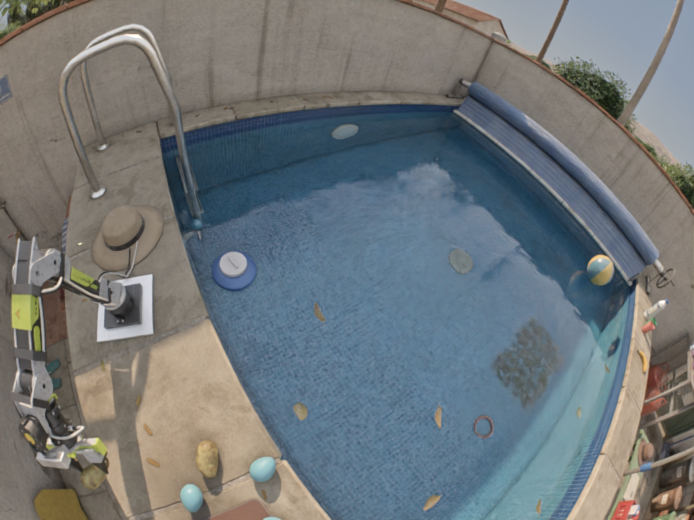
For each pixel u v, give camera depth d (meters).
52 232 1.209
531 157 2.307
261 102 1.648
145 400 0.548
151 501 0.376
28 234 1.036
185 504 0.381
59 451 0.204
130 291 0.694
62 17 0.443
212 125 1.436
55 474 0.549
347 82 2.003
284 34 1.397
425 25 1.853
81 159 0.730
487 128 2.572
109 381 0.535
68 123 0.590
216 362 0.680
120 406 0.508
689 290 1.301
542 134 2.103
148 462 0.445
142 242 0.819
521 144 2.353
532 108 2.408
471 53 2.412
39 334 0.257
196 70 1.260
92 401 0.477
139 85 1.088
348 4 1.414
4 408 0.431
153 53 0.661
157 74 0.735
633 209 1.808
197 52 1.174
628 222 1.626
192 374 0.639
